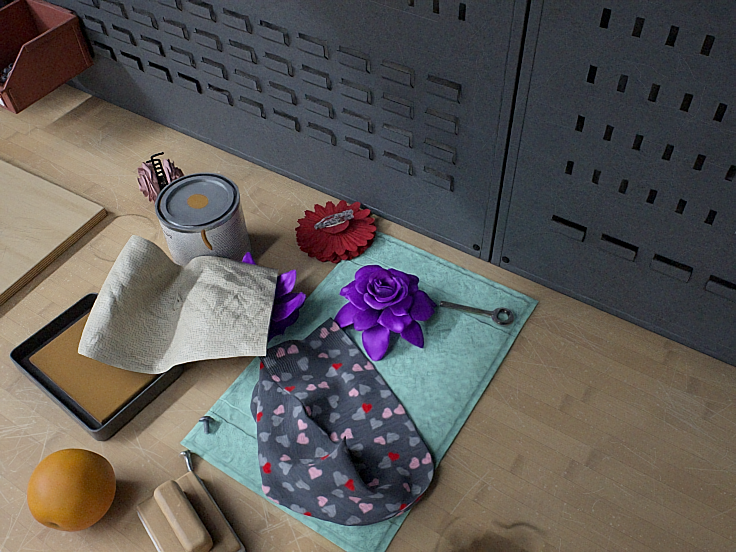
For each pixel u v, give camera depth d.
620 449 0.651
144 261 0.704
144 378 0.703
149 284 0.724
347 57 0.711
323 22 0.706
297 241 0.840
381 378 0.704
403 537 0.602
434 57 0.659
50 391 0.707
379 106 0.740
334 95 0.767
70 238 0.839
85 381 0.703
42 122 1.016
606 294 0.738
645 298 0.711
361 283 0.728
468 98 0.668
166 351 0.709
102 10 0.899
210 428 0.674
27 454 0.664
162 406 0.695
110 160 0.953
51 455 0.592
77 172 0.938
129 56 1.075
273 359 0.706
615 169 0.630
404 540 0.601
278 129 0.860
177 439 0.670
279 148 0.884
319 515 0.610
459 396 0.690
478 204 0.755
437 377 0.706
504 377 0.707
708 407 0.678
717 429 0.662
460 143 0.711
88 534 0.611
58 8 0.939
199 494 0.610
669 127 0.574
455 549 0.593
